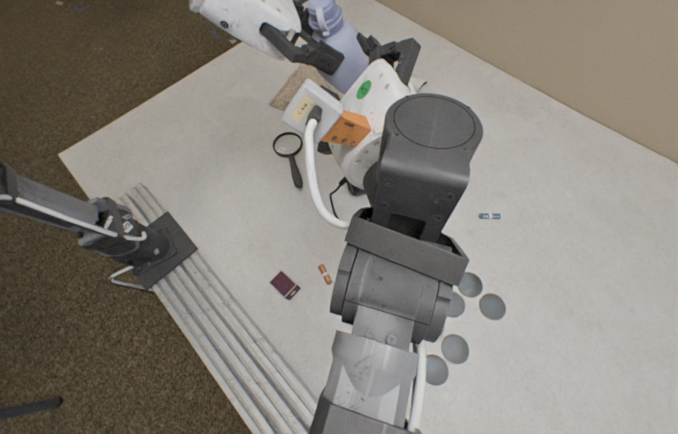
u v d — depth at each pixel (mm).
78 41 2152
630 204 708
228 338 591
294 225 719
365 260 181
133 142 845
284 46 310
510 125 817
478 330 607
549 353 585
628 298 622
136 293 1385
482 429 539
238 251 698
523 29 787
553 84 825
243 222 728
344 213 727
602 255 660
